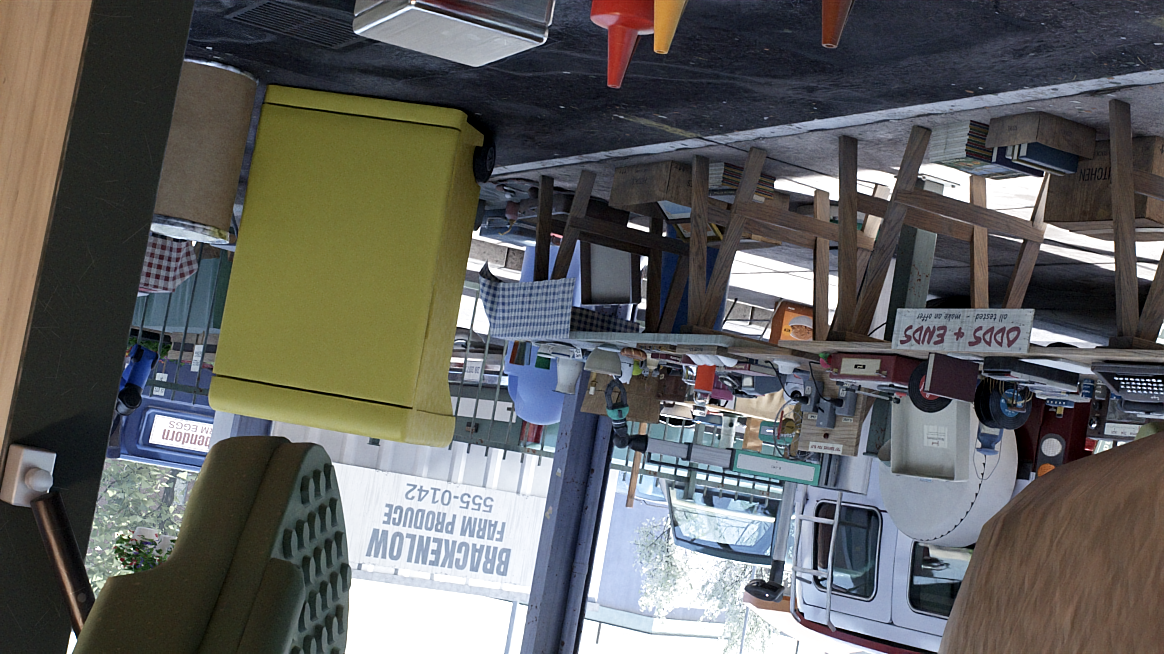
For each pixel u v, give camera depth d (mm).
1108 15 4522
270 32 6374
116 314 1326
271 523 168
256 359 7157
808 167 7111
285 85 7296
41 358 1300
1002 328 5414
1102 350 5061
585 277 9355
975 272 6588
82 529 1315
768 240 7734
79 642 154
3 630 1288
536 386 9864
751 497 12262
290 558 169
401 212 7100
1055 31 4735
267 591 159
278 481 173
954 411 6164
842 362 6174
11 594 1291
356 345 7080
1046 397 6147
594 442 9633
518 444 13234
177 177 7004
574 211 8048
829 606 9063
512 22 1205
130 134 1331
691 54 5645
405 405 7020
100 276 1320
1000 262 8594
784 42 5312
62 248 1307
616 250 9107
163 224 6979
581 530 9561
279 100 7251
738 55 5557
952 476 6166
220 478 174
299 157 7209
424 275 7055
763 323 12206
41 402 1301
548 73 6257
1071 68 5058
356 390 7061
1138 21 4529
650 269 8564
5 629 1289
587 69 6094
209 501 171
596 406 8431
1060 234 7604
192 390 10386
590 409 8468
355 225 7133
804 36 5209
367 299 7091
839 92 5803
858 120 6154
